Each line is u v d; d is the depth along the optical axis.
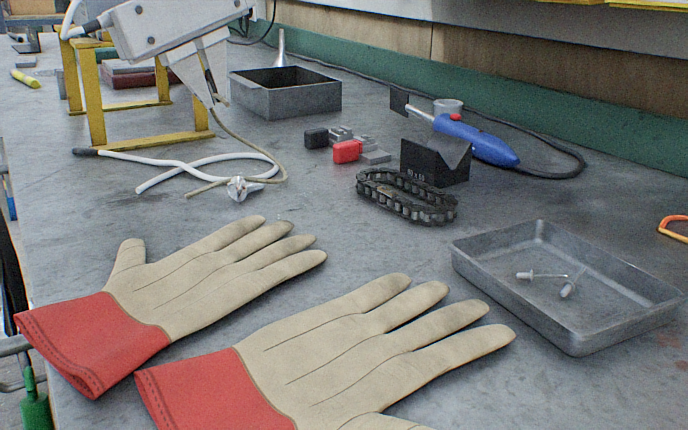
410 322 0.414
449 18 1.007
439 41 1.066
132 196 0.621
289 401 0.334
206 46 0.560
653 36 0.707
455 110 0.909
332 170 0.702
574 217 0.584
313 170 0.701
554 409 0.337
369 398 0.329
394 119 0.922
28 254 0.501
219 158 0.723
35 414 0.439
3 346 0.482
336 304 0.407
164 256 0.500
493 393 0.349
